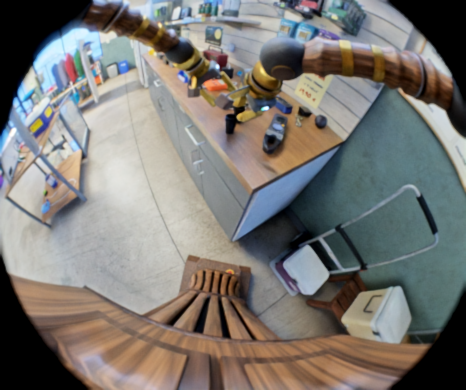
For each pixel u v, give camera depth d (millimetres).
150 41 163
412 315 387
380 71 92
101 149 1472
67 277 732
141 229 1150
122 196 1251
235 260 1164
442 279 226
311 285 858
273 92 226
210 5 516
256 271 1142
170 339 80
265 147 466
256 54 765
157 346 58
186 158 1154
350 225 835
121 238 1075
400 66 66
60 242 857
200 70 298
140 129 1701
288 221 1387
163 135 1685
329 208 949
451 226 215
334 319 968
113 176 1331
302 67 148
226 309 295
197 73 304
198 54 261
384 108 396
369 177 615
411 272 455
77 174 1091
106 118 1774
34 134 455
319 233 1132
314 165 668
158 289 955
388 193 542
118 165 1402
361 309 612
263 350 89
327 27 337
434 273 293
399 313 391
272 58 146
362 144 579
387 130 433
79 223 1020
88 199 1156
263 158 482
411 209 437
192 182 1435
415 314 363
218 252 1175
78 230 987
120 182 1314
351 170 698
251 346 97
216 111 576
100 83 2583
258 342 105
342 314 706
